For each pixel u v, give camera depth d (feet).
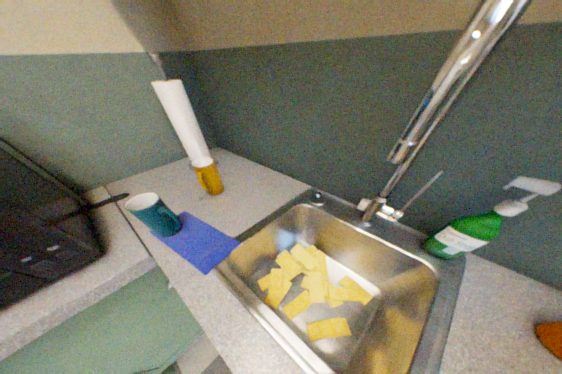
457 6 0.627
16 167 1.066
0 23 1.045
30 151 1.392
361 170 1.287
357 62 0.911
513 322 0.816
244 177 1.859
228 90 1.692
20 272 0.885
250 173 1.918
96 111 1.518
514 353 0.734
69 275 1.064
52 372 1.267
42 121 1.351
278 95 1.354
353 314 1.390
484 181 0.874
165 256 1.146
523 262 0.980
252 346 0.778
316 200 1.476
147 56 1.544
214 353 3.282
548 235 0.843
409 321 0.931
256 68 1.333
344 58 0.937
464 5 0.617
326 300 1.471
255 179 1.822
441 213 1.105
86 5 1.205
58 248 0.927
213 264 1.069
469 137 0.813
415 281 1.147
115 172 1.863
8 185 0.858
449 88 0.351
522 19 0.566
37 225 0.818
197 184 1.784
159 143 1.998
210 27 1.376
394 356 0.832
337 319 1.329
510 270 1.004
